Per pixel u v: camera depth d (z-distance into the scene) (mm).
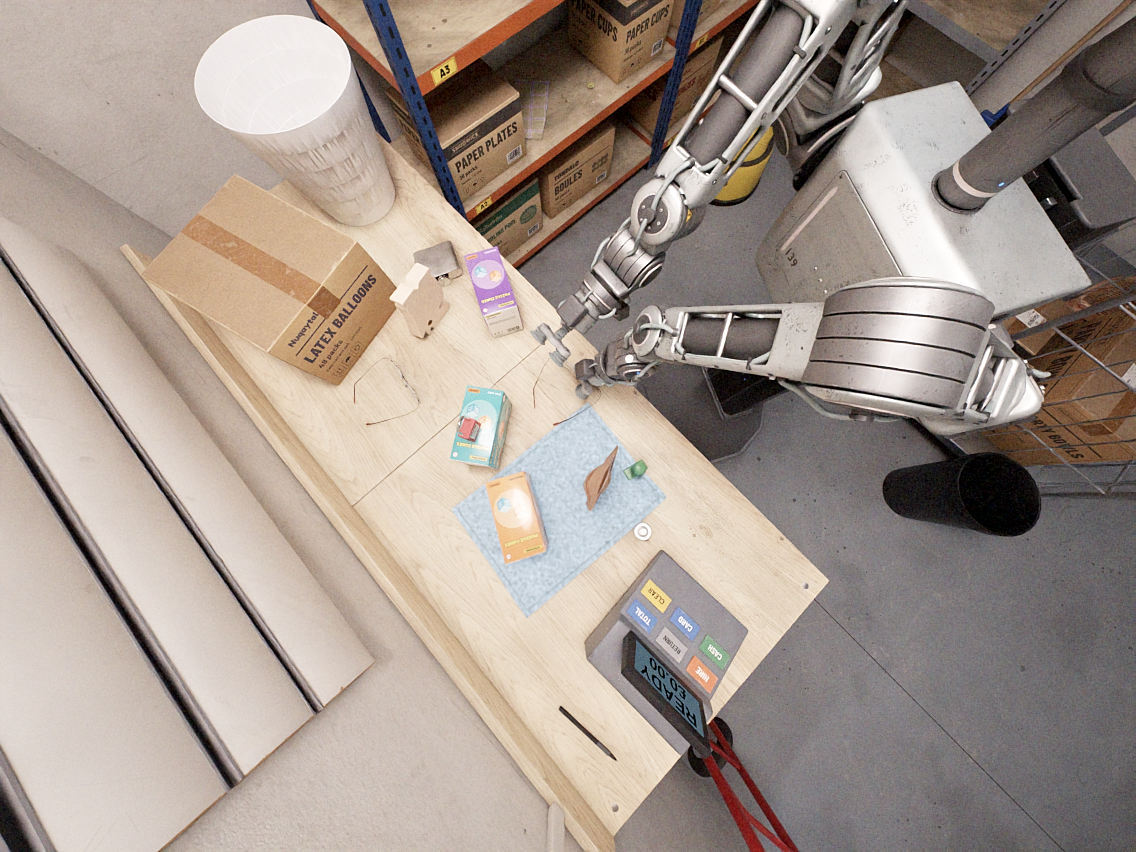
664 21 1364
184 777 272
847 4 292
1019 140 370
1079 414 1234
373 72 1188
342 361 788
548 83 1438
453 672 638
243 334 629
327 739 396
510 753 613
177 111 954
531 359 837
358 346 809
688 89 1808
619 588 735
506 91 1155
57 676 258
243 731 323
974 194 422
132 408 489
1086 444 1183
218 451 562
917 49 1956
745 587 738
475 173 1267
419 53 901
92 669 275
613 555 748
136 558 356
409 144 1323
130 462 427
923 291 232
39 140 840
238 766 302
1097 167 449
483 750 577
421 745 489
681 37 1425
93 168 926
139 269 798
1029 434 1395
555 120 1406
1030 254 432
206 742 308
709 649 670
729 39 2086
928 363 235
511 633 715
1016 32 1527
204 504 468
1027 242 436
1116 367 1247
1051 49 1661
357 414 805
